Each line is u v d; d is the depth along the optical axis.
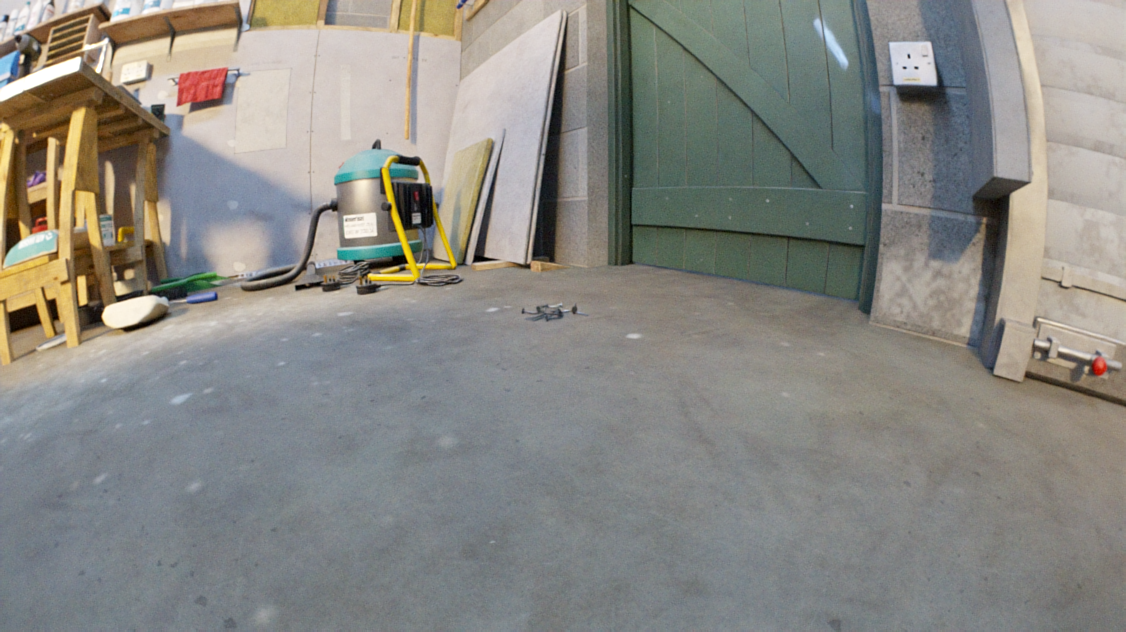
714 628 0.130
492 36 1.472
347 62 1.391
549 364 0.453
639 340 0.535
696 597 0.150
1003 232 0.328
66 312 0.343
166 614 0.073
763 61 0.785
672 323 0.615
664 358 0.468
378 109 1.565
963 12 0.230
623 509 0.219
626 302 0.758
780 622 0.125
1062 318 0.246
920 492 0.184
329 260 1.519
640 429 0.312
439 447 0.281
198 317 0.641
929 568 0.123
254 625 0.098
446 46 1.685
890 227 0.528
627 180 1.200
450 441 0.290
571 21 1.062
